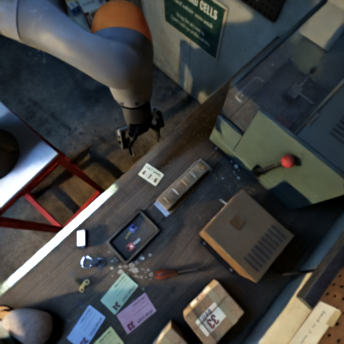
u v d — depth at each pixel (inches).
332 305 19.07
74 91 78.40
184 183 30.53
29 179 36.91
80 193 68.12
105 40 16.88
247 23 44.26
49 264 28.91
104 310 27.54
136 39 18.13
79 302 27.73
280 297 28.10
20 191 37.03
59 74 80.30
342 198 32.20
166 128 75.00
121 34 17.65
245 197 25.96
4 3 15.89
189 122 35.22
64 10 16.88
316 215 31.43
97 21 18.21
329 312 18.71
